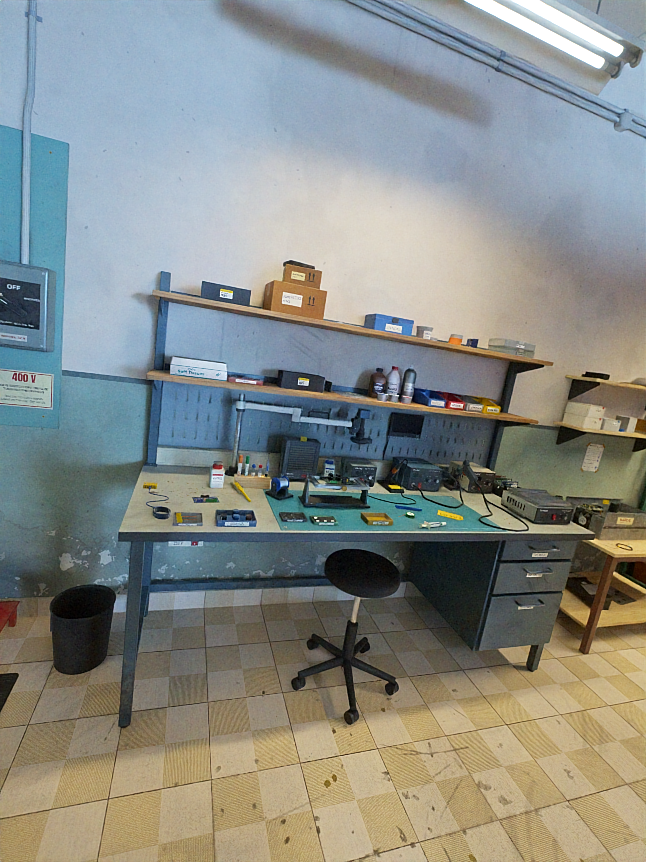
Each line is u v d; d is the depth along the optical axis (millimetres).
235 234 1844
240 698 1671
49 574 1926
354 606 1783
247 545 2196
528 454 2645
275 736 1532
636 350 2728
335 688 1795
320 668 1778
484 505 2055
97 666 1718
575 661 2222
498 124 2100
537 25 1424
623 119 2258
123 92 1612
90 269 1709
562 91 2165
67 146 1570
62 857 1099
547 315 2451
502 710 1815
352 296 2068
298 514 1559
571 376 2547
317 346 2071
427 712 1743
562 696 1953
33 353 1685
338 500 1776
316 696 1738
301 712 1650
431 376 2305
